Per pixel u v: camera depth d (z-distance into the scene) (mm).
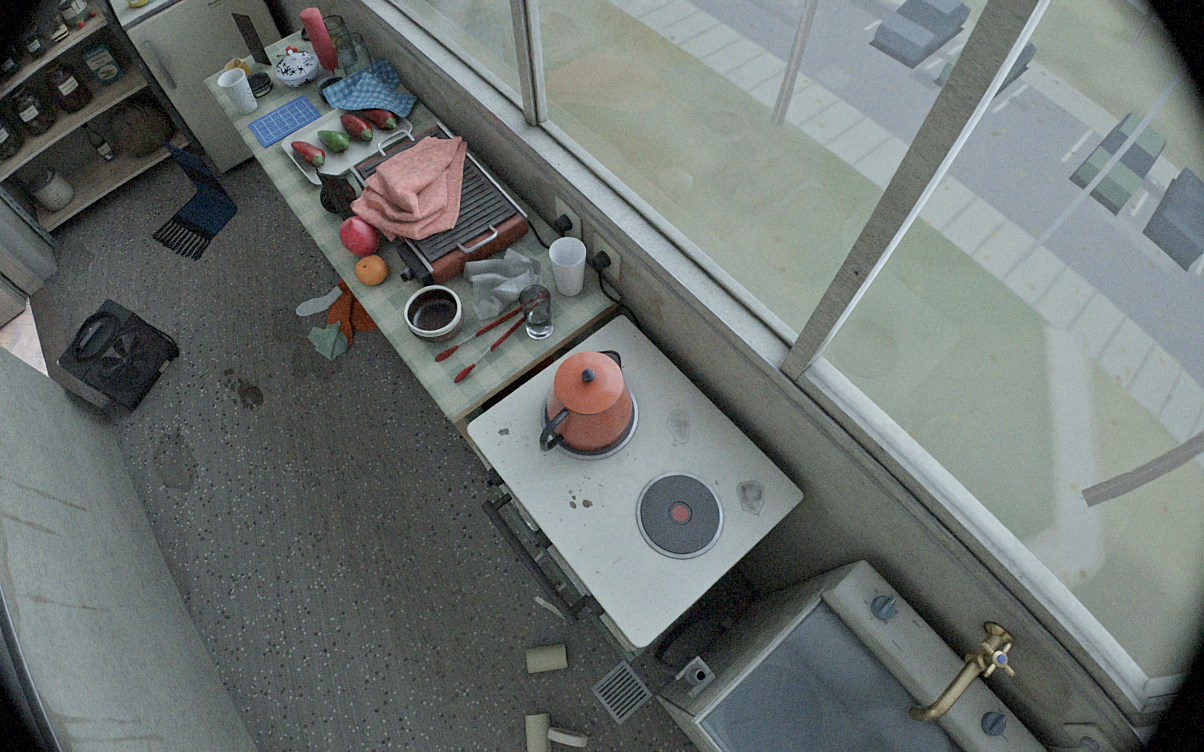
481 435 1128
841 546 1151
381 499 1933
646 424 1135
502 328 1229
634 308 1274
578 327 1228
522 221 1272
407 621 1758
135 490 1944
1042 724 895
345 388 2121
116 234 2494
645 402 1156
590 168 1194
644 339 1222
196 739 1365
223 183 2614
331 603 1781
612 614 980
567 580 1343
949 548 867
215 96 1609
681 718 1165
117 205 2579
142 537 1793
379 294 1272
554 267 1180
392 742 1602
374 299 1266
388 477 1967
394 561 1841
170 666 1482
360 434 2039
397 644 1728
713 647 1550
